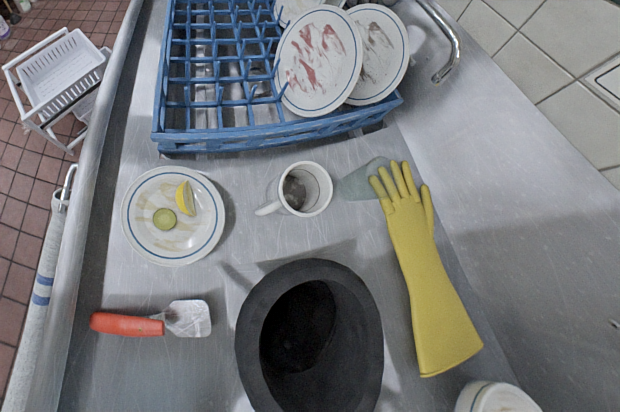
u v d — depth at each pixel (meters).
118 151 0.339
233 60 0.518
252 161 0.338
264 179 0.309
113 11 1.980
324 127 0.337
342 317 0.116
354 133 0.366
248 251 0.208
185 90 0.375
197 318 0.120
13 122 0.991
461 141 0.206
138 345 0.091
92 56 1.157
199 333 0.105
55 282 0.116
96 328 0.095
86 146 0.290
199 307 0.132
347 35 0.336
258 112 0.564
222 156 0.463
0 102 1.075
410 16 0.389
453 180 0.193
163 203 0.256
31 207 0.634
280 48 0.494
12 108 1.067
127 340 0.094
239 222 0.248
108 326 0.098
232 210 0.266
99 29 1.775
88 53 1.173
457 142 0.214
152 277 0.169
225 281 0.170
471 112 0.204
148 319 0.111
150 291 0.151
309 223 0.235
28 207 0.629
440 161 0.235
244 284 0.165
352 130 0.374
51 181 0.779
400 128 0.351
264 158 0.342
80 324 0.098
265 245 0.214
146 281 0.163
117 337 0.095
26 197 0.666
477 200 0.139
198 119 0.409
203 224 0.230
